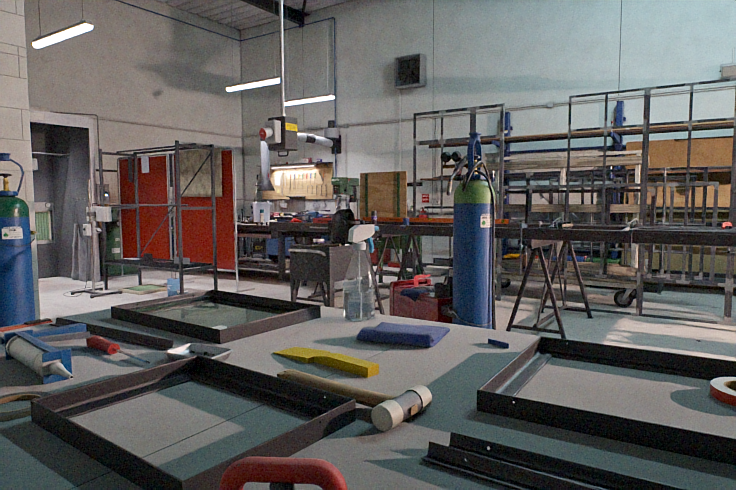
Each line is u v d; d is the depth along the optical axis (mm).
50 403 823
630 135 7679
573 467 636
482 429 776
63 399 839
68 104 8904
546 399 893
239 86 8571
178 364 1004
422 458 677
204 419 815
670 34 7309
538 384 967
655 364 1059
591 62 7902
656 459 683
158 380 971
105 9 9356
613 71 7744
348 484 625
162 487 590
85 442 699
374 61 10024
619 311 5558
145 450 712
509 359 1122
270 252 11115
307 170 11082
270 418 818
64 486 621
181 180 7414
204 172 7131
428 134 9499
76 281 8005
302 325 1440
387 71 9881
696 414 827
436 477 641
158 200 7800
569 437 748
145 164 6933
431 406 865
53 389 947
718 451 674
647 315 5411
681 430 694
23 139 3426
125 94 9742
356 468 663
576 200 8163
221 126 11632
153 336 1246
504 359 1122
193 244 7419
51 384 973
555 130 8264
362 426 788
